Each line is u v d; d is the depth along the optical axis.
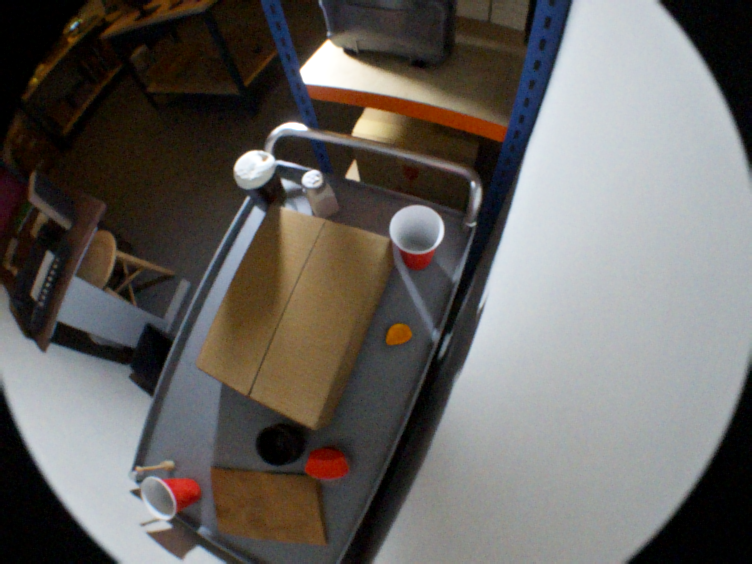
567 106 0.252
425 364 0.548
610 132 0.136
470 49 0.612
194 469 0.509
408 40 0.539
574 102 0.226
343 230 0.543
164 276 1.639
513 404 0.177
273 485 0.484
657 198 0.081
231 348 0.491
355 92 0.589
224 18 2.752
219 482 0.490
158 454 0.521
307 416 0.446
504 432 0.169
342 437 0.521
